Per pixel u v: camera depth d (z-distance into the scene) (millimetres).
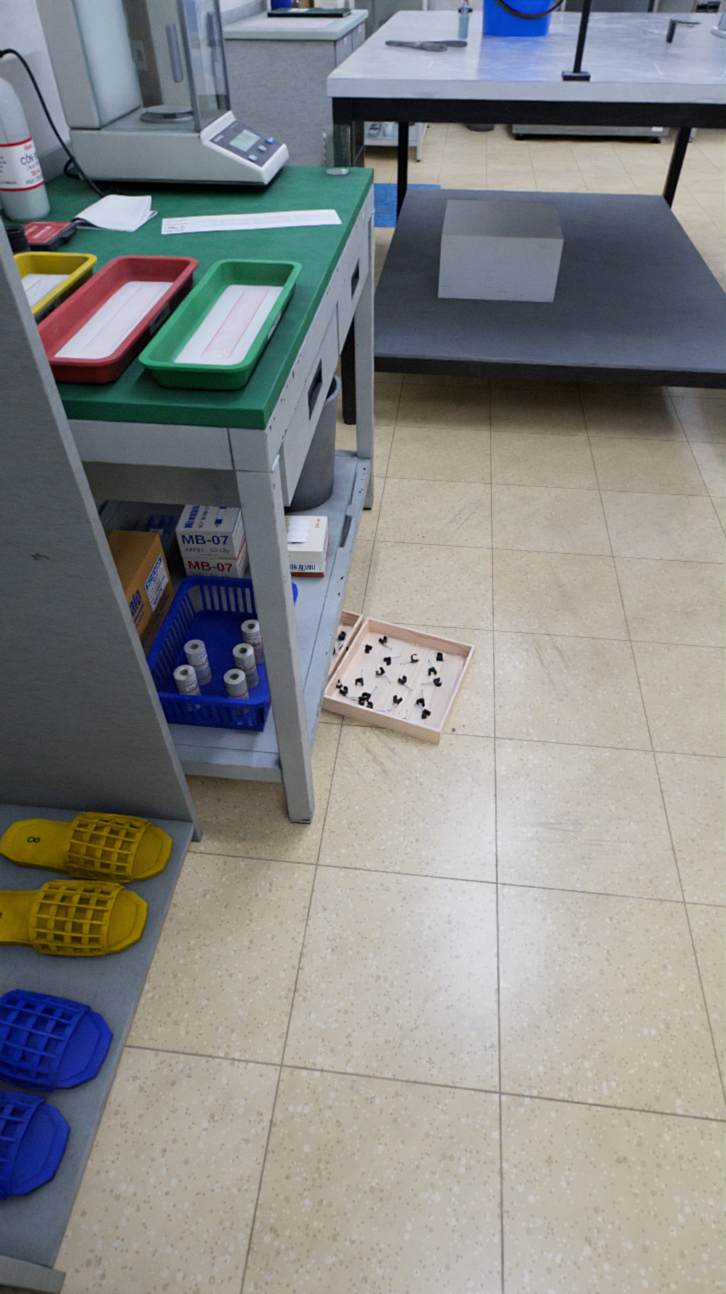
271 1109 947
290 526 1480
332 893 1159
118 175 1247
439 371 2098
